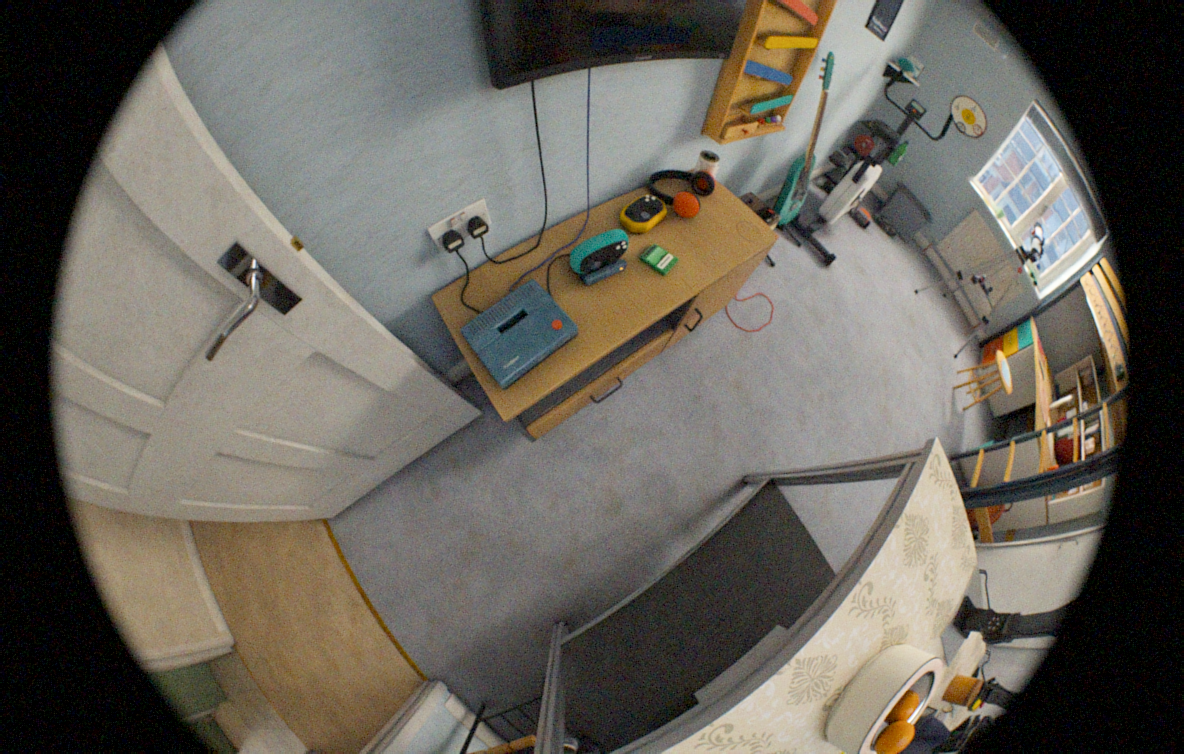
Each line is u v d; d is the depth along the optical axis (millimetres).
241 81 123
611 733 782
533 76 386
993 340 1346
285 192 326
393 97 335
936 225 1560
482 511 1110
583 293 781
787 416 1273
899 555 313
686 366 1330
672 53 452
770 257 1530
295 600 865
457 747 557
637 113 671
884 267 1652
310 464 658
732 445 1226
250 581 835
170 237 118
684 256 834
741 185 1382
